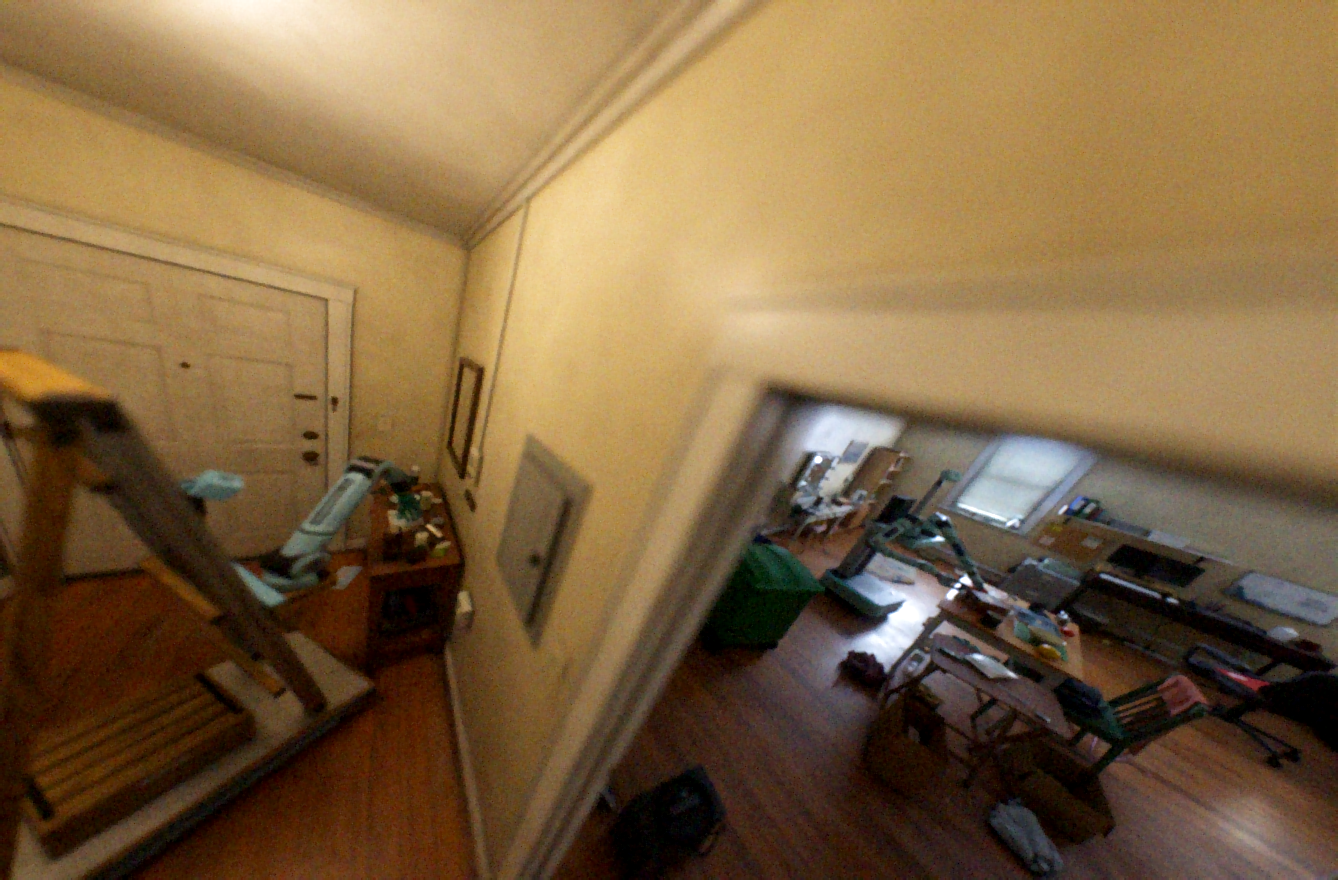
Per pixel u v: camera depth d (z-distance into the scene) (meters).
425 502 1.777
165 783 0.947
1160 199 0.178
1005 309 0.206
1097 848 1.476
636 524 0.522
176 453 1.615
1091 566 3.695
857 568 3.052
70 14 0.727
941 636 1.896
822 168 0.322
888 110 0.281
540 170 0.904
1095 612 3.514
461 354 1.863
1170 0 0.179
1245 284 0.146
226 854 0.955
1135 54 0.187
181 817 0.926
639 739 1.498
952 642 1.862
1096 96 0.196
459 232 1.668
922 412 0.251
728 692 1.835
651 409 0.508
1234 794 1.915
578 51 0.544
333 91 0.787
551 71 0.594
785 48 0.361
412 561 1.358
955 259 0.242
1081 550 3.746
